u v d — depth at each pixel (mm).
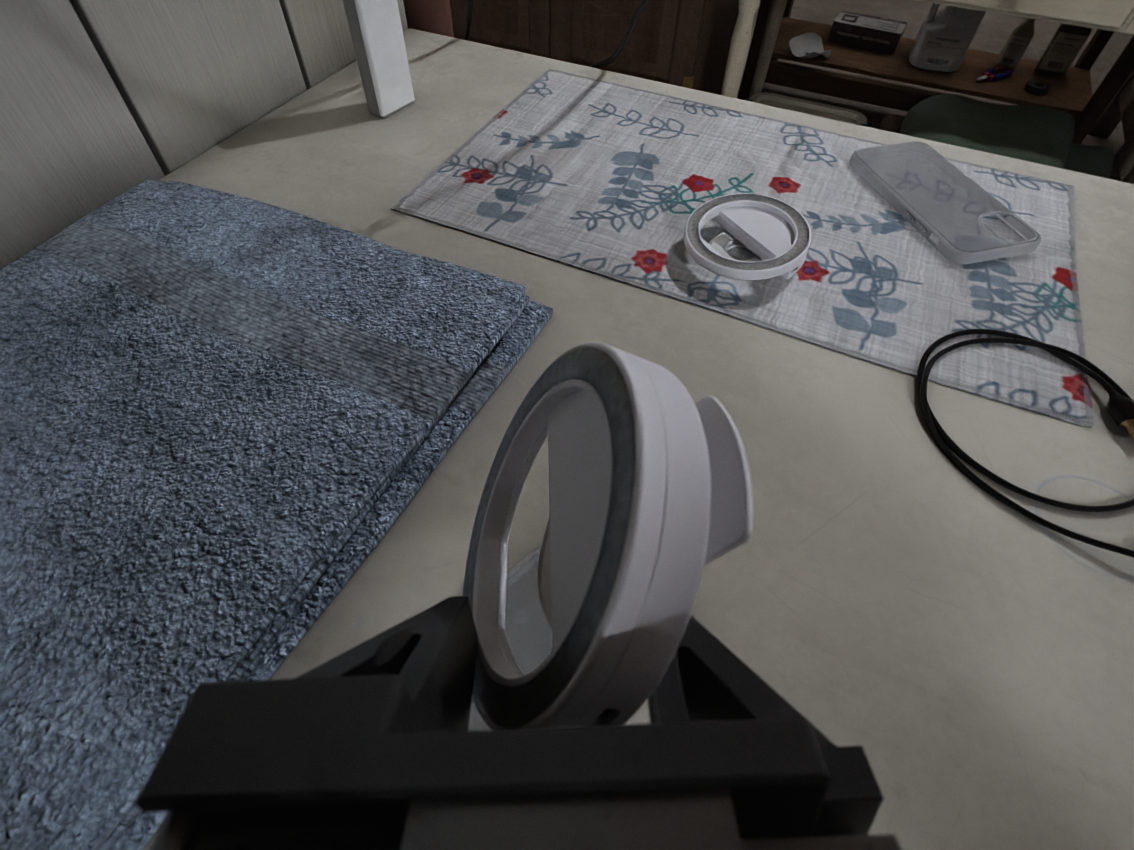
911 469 327
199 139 521
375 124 557
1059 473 326
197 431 316
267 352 351
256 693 88
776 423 346
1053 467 328
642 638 98
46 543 277
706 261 407
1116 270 431
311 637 271
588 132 546
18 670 241
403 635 117
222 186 494
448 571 291
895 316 399
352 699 86
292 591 264
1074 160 1710
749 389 362
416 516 309
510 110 571
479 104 581
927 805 233
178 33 475
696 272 426
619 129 550
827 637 272
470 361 344
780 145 533
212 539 276
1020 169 513
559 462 139
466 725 125
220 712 86
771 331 392
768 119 562
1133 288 419
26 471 301
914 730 249
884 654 268
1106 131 2240
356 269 394
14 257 430
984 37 2825
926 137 1695
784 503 314
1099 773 240
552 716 103
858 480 323
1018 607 281
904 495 317
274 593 260
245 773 78
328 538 276
